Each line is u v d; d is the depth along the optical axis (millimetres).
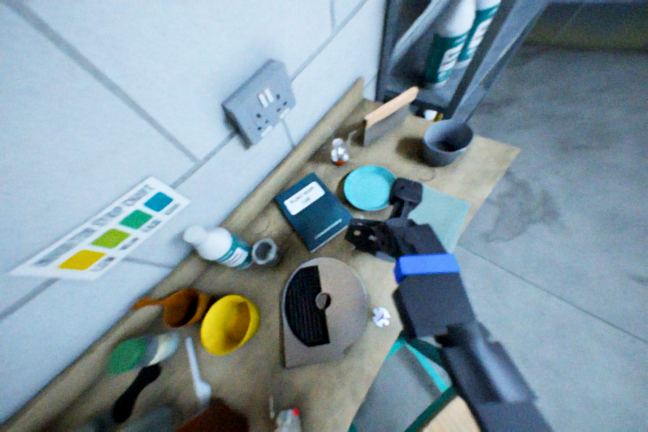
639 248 1248
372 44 681
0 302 352
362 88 723
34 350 423
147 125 346
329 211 587
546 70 1789
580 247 1277
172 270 536
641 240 1261
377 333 467
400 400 1119
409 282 221
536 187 1440
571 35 1781
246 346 499
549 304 1192
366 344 462
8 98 262
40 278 364
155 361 480
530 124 1628
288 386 456
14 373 424
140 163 365
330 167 667
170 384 497
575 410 1049
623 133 1500
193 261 540
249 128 434
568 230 1318
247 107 408
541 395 1072
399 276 241
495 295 1233
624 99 1590
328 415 429
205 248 431
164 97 345
